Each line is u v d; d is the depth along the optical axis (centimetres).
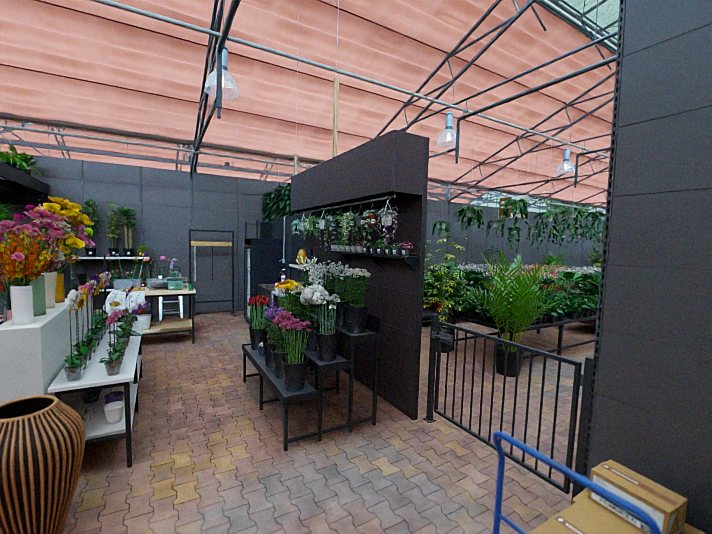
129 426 252.8
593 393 207.4
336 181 395.6
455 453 285.0
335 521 211.5
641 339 186.0
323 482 246.3
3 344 211.6
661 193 177.4
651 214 181.4
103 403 292.3
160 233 739.7
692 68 165.1
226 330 656.2
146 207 722.6
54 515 182.6
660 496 157.3
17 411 197.1
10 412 193.8
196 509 217.3
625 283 192.5
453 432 317.5
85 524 201.7
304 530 204.0
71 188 656.9
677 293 172.4
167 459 266.3
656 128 178.5
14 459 164.9
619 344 195.3
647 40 180.6
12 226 235.3
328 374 451.1
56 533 188.8
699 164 164.1
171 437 296.4
